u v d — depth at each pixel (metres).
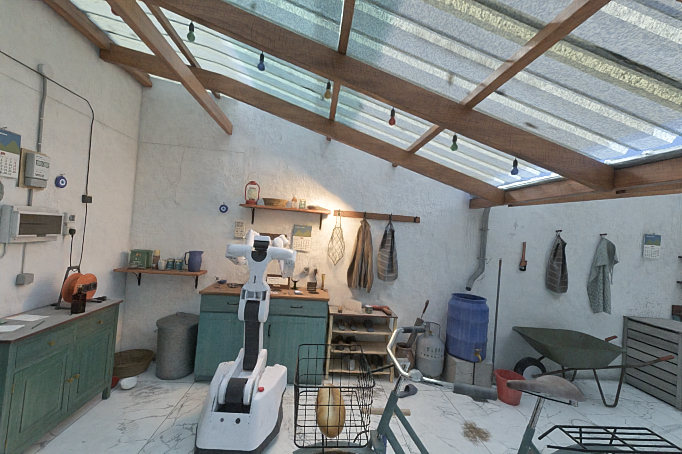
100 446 1.940
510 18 1.195
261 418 1.925
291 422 2.288
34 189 2.050
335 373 3.116
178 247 3.152
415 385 3.003
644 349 3.336
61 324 1.894
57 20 2.142
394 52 1.616
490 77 1.480
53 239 2.150
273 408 2.052
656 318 3.560
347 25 1.444
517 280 3.465
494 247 3.443
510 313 3.455
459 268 3.407
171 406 2.381
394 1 1.282
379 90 1.679
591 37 1.131
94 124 2.528
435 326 3.379
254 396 1.934
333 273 3.288
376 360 3.128
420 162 2.725
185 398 2.498
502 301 3.448
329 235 3.285
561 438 2.385
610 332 3.554
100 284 2.742
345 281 3.298
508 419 2.568
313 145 3.277
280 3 1.570
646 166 1.627
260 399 1.942
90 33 2.305
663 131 1.500
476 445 2.208
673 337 3.093
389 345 1.284
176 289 3.148
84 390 2.179
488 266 3.436
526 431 1.202
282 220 3.243
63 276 2.338
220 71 2.666
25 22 1.928
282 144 3.249
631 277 3.578
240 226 3.172
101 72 2.567
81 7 2.207
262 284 2.219
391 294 3.340
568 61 1.263
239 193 3.206
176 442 2.008
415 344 3.359
